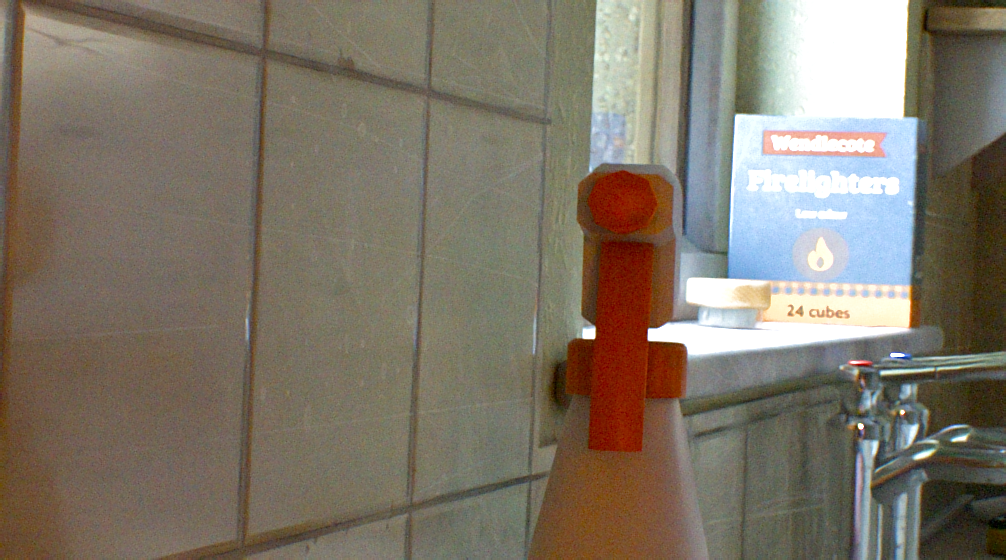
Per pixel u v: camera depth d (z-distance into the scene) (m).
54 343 0.605
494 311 0.954
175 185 0.668
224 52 0.696
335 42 0.779
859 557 1.470
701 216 2.052
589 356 0.702
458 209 0.906
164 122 0.660
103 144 0.626
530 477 1.011
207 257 0.691
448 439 0.905
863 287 1.954
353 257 0.803
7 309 0.581
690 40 2.039
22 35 0.583
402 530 0.860
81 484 0.622
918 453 1.466
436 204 0.882
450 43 0.889
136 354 0.649
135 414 0.650
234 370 0.712
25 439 0.592
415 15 0.852
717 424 1.363
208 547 0.699
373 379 0.825
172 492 0.675
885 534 1.645
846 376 1.477
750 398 1.488
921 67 2.158
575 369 0.707
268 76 0.728
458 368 0.914
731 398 1.433
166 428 0.669
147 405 0.657
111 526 0.639
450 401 0.906
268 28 0.726
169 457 0.672
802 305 1.968
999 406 2.590
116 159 0.633
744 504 1.445
